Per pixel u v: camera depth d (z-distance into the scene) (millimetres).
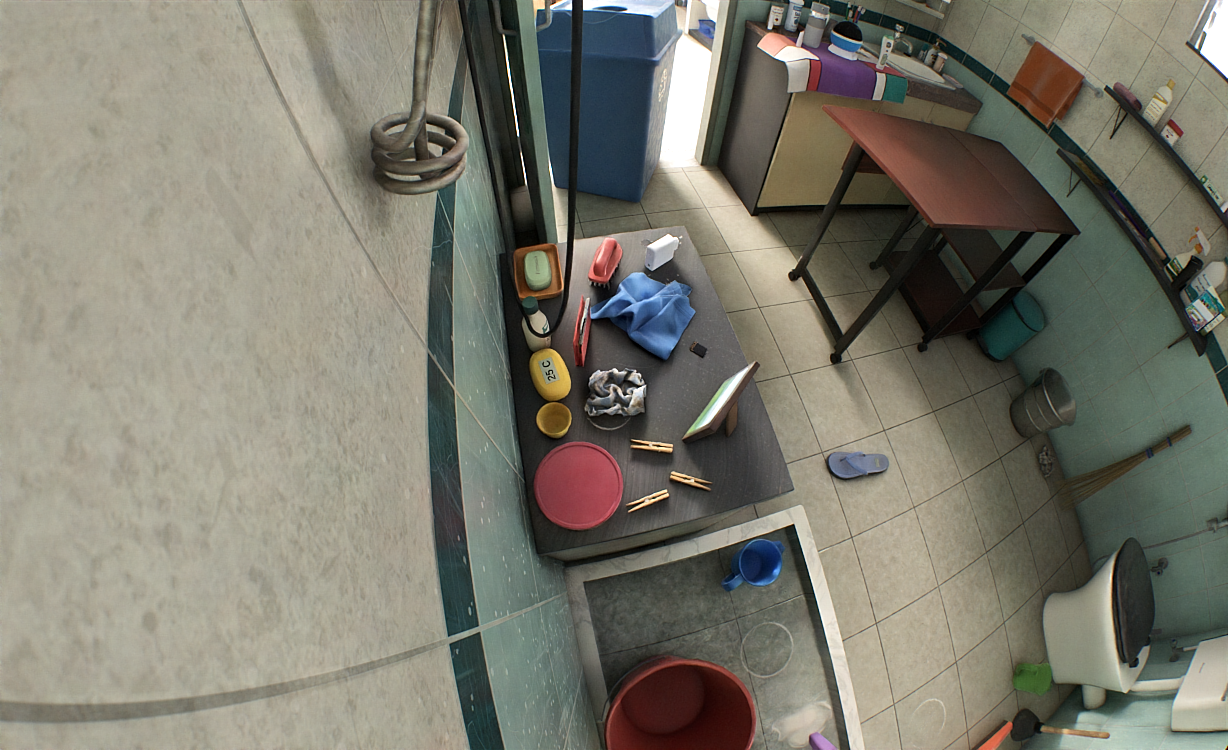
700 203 1797
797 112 1257
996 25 869
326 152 154
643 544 1027
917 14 1143
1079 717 468
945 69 1274
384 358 208
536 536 623
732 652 918
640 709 841
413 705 133
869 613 961
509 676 284
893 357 1394
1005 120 1072
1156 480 585
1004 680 747
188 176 69
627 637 952
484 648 250
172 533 56
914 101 1196
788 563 1029
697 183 1874
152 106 51
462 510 294
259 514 89
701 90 2454
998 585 929
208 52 66
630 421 717
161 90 52
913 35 1252
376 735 100
